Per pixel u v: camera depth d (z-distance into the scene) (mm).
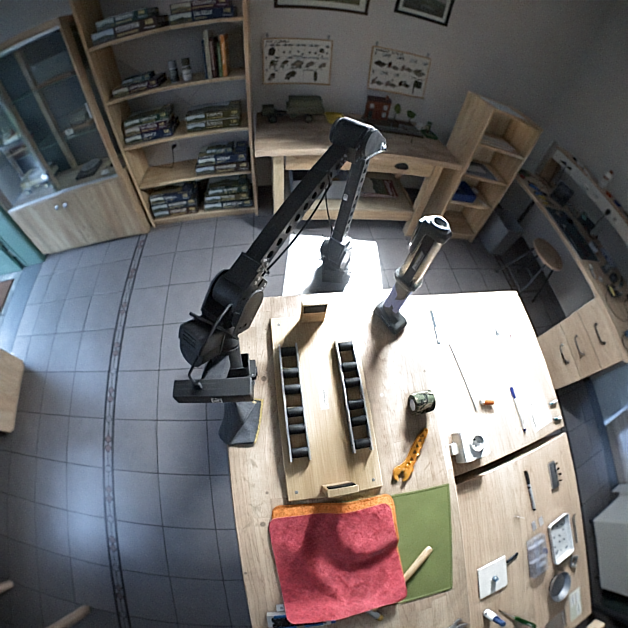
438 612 364
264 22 1001
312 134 1400
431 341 766
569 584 359
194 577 924
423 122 1703
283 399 605
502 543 477
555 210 1386
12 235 1408
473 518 522
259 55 1193
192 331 398
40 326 1490
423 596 389
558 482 543
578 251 1192
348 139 448
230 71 1175
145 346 1514
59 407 1250
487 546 478
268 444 565
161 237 1936
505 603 381
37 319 1513
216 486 1189
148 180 1657
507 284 1963
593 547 907
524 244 2197
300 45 1151
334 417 592
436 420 608
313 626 356
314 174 454
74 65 700
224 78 1096
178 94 1317
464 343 769
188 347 423
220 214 2046
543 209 1362
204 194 2082
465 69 1256
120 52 936
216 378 396
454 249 2082
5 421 1025
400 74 1326
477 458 560
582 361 1177
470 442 575
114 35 709
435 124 1712
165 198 1795
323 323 701
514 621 346
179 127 1428
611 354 963
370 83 1385
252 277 420
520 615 352
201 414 1363
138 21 693
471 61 1192
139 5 732
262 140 1334
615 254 1215
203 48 925
